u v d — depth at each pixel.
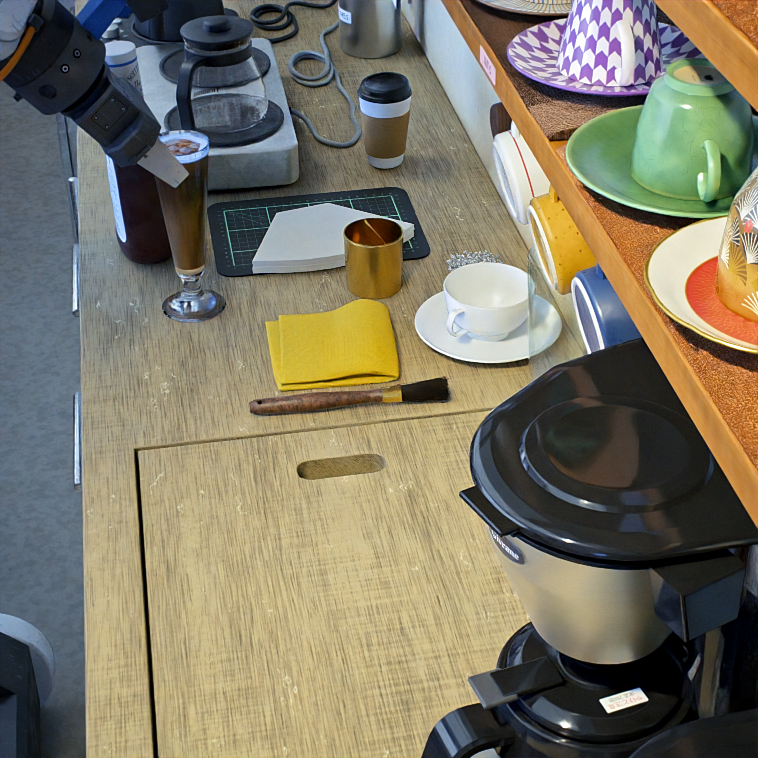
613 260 0.845
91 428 1.393
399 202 1.759
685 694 0.870
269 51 2.008
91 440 1.378
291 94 2.031
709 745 0.682
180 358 1.491
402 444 1.368
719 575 0.732
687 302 0.761
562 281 1.107
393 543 1.253
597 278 1.013
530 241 1.659
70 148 3.055
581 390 0.838
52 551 2.557
